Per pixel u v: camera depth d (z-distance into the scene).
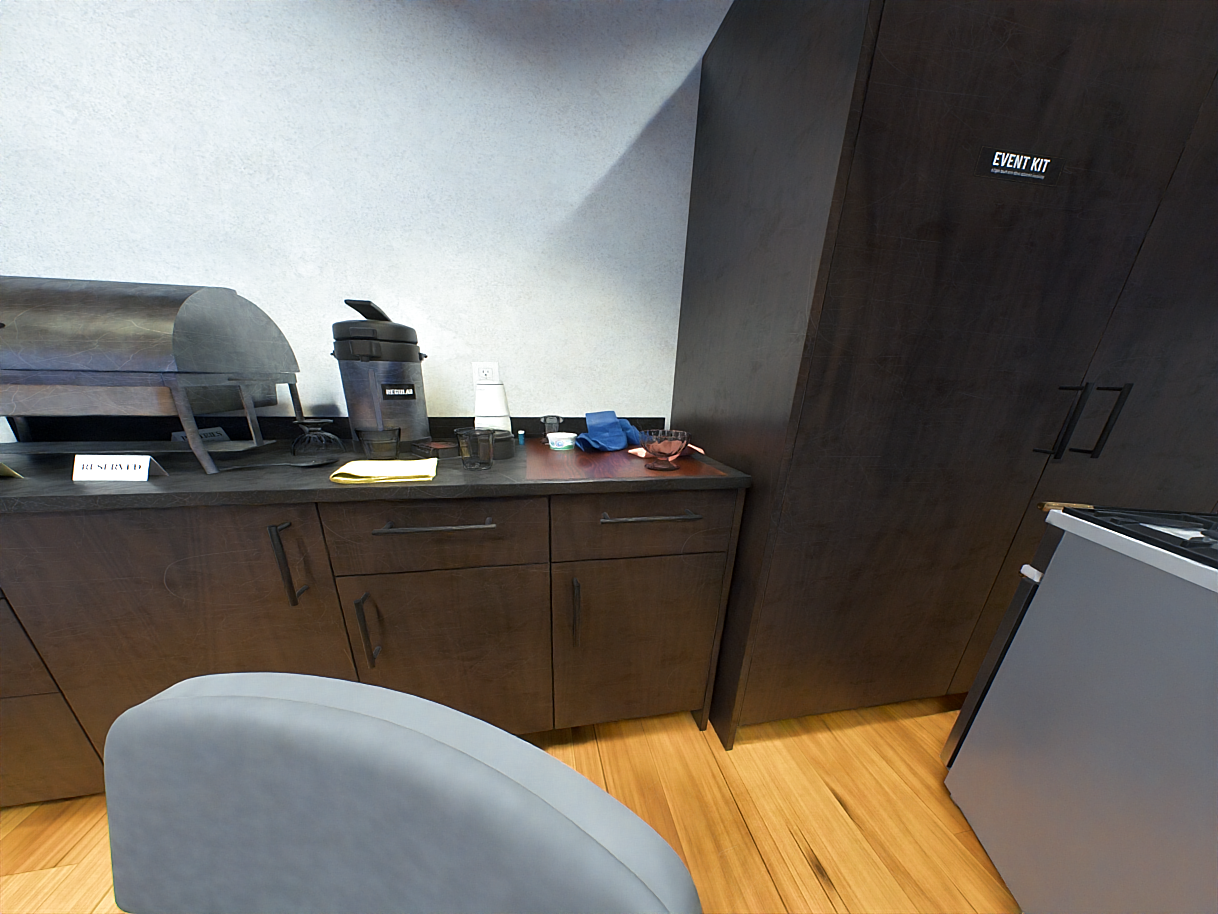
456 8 0.869
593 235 1.067
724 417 0.931
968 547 0.892
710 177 0.956
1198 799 0.467
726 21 0.858
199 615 0.697
